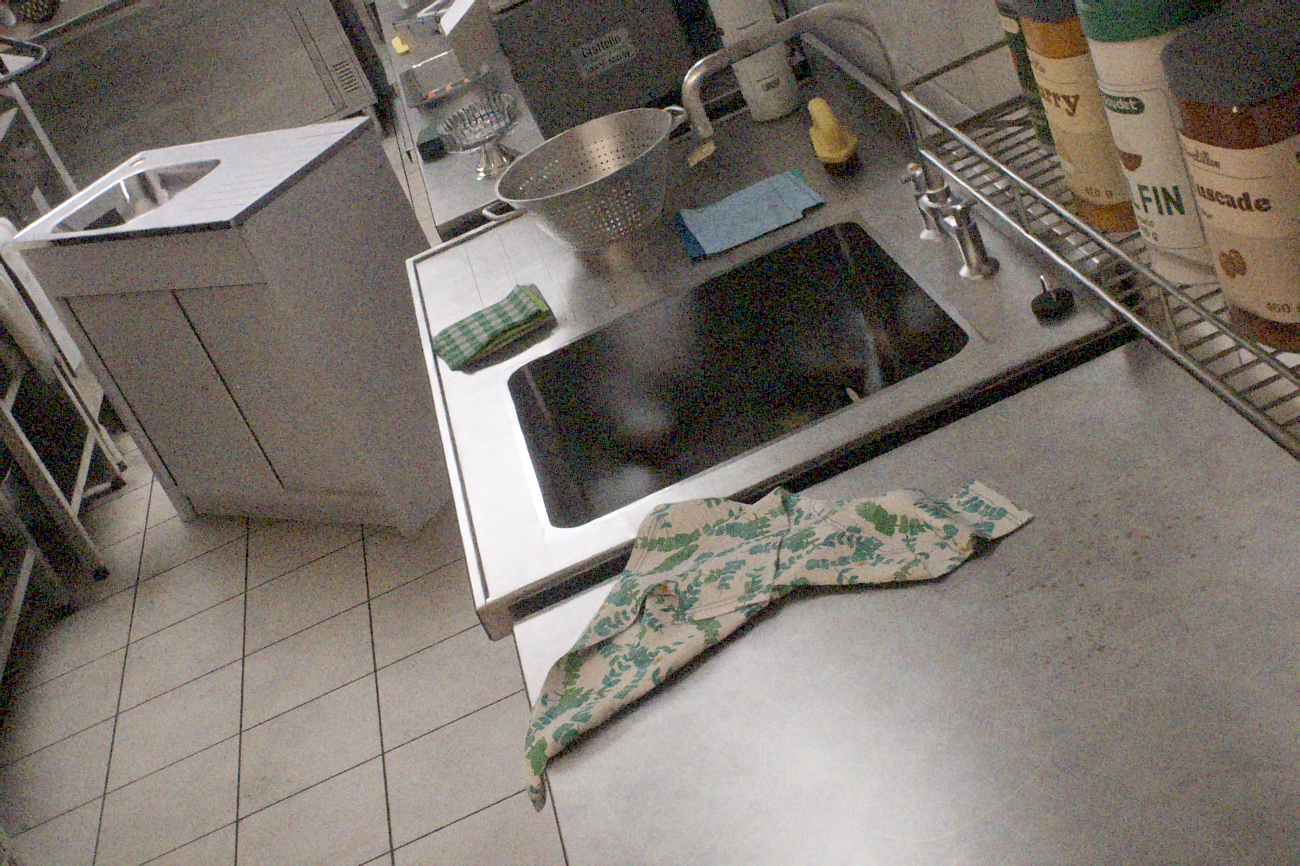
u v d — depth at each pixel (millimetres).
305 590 4100
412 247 4124
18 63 6290
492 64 3797
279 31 6954
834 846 1421
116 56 6881
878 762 1486
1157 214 1049
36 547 4413
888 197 2458
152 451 4609
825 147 2609
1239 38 910
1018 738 1446
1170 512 1625
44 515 4551
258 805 3415
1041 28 1106
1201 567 1542
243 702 3771
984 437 1854
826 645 1651
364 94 7099
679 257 2562
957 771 1440
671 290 2473
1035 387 1900
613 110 3067
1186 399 1771
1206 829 1290
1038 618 1567
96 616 4410
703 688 1668
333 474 4232
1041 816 1363
